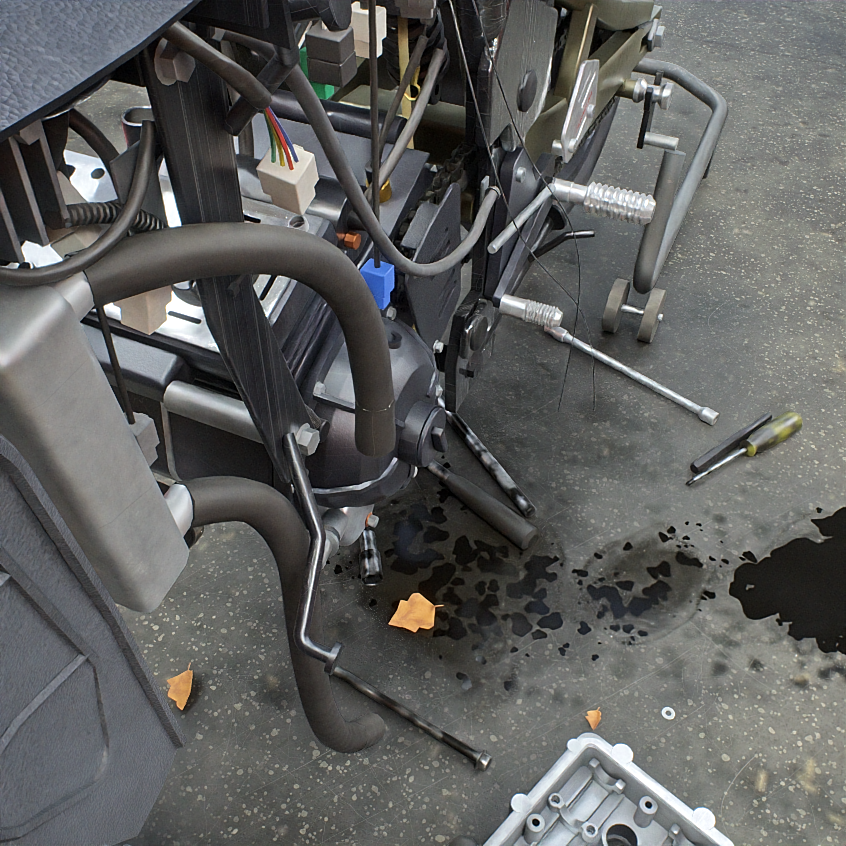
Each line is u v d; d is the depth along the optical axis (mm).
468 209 803
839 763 881
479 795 854
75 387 332
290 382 506
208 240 358
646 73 1752
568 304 1373
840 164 1675
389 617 986
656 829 828
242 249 367
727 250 1478
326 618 985
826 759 883
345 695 922
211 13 285
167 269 350
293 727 898
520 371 1267
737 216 1549
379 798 850
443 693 926
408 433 670
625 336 1323
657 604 1003
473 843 754
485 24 641
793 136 1746
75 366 328
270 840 822
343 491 656
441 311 784
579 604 1002
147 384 566
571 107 846
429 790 856
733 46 2029
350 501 678
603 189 876
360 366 486
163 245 349
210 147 371
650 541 1064
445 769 871
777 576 1031
